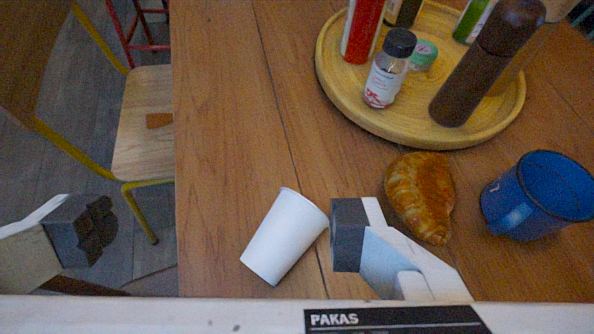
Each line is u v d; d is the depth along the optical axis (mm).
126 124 782
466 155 432
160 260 1042
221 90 471
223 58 508
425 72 477
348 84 455
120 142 754
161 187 1182
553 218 309
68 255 90
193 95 463
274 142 427
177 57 504
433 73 477
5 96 468
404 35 352
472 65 344
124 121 787
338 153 423
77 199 95
